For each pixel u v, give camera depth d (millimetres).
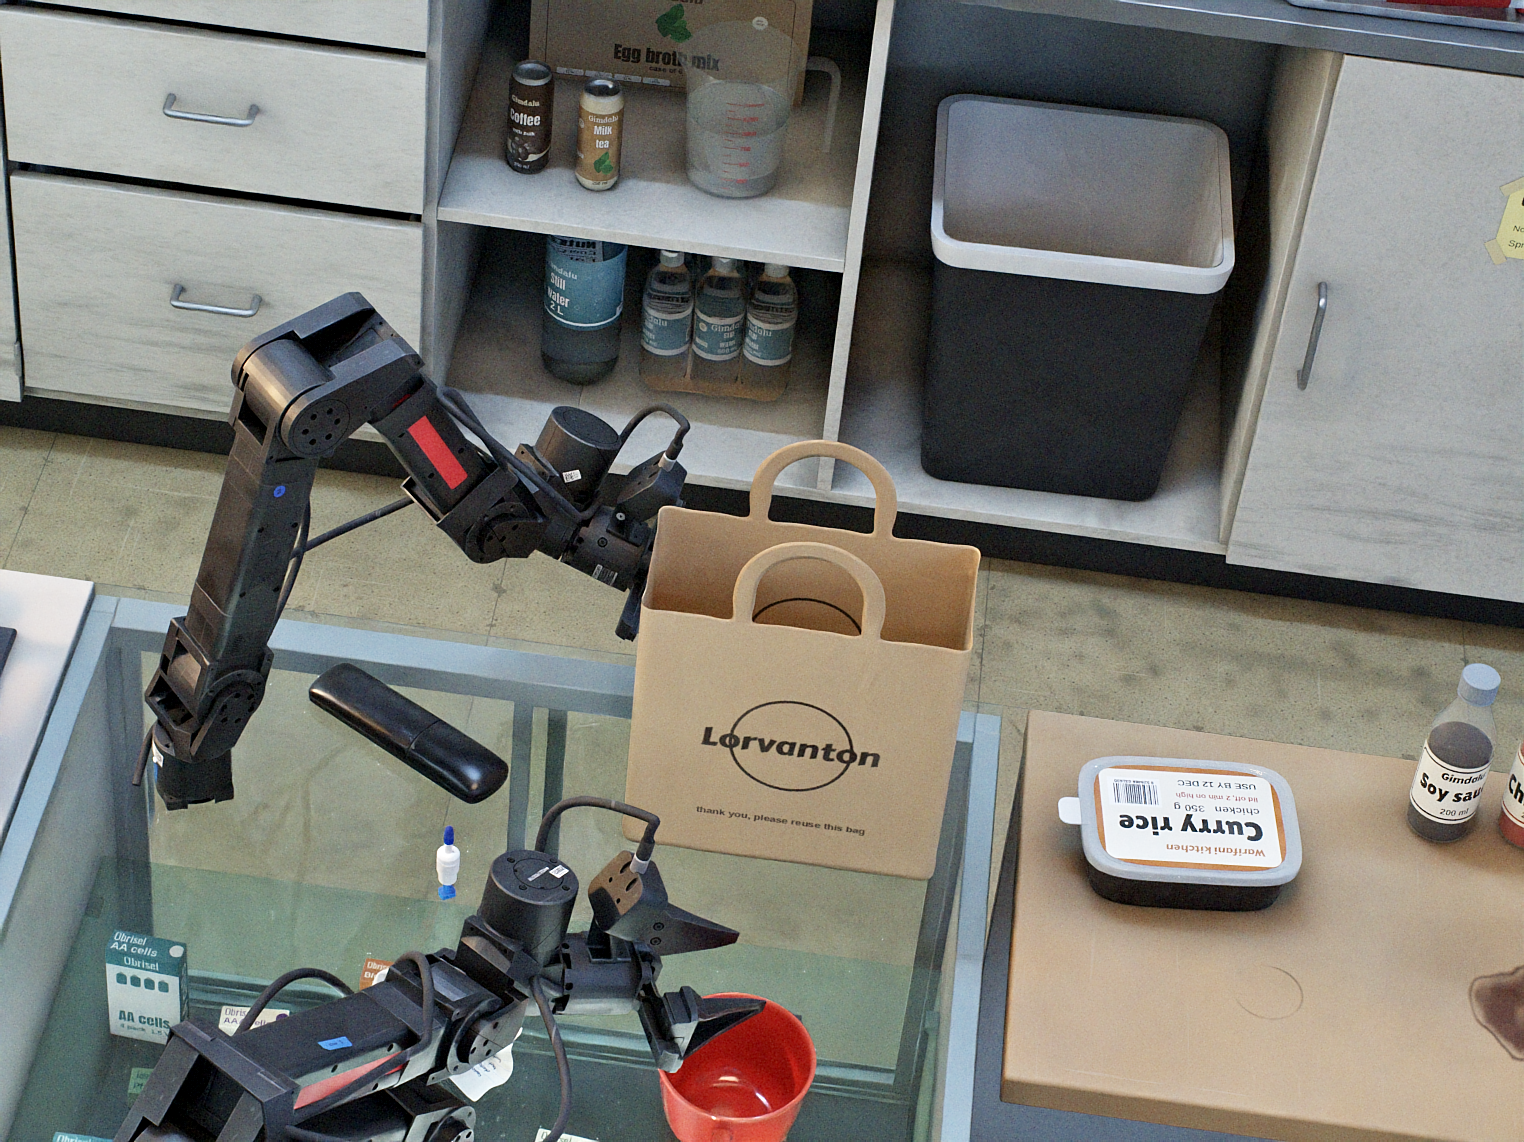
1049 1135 3207
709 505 4377
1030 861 2759
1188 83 4393
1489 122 3792
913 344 4502
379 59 3904
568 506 2633
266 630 2655
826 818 2699
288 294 4140
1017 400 4198
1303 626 4337
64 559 4247
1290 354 4032
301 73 3926
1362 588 4348
